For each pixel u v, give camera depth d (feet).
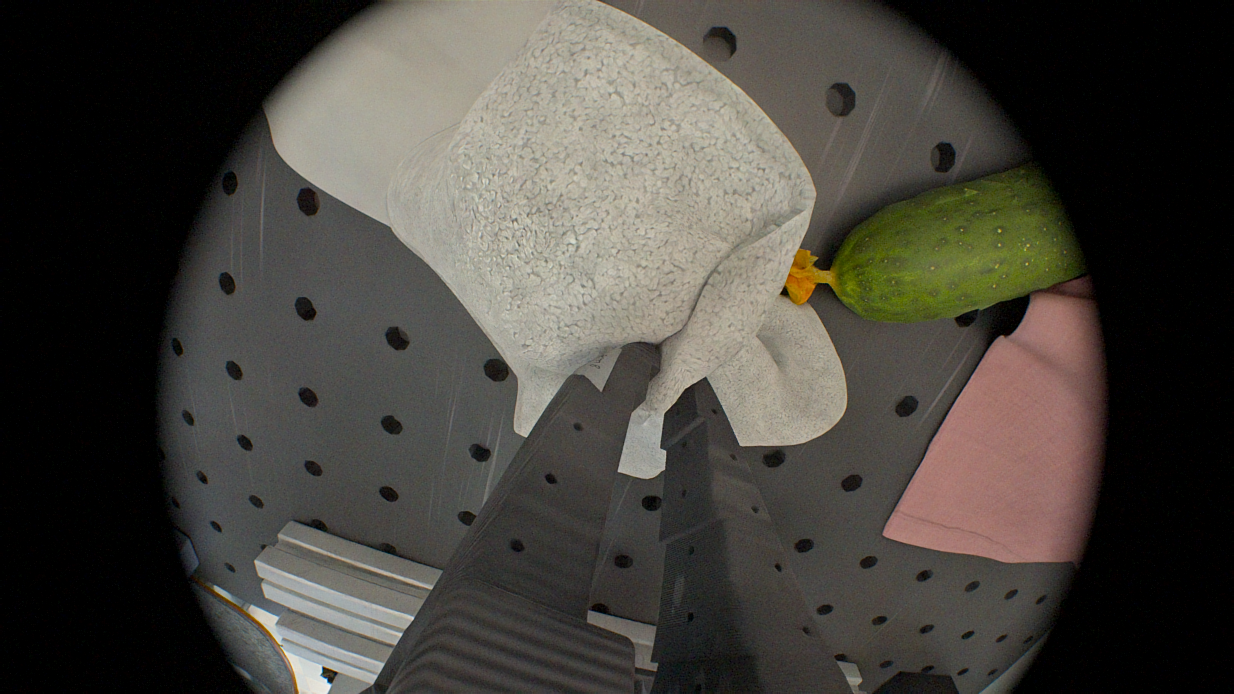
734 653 0.172
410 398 0.683
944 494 0.734
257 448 0.752
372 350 0.644
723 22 0.429
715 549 0.210
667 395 0.267
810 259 0.507
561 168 0.215
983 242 0.399
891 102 0.457
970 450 0.683
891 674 1.057
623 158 0.216
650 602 0.910
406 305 0.607
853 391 0.649
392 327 0.642
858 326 0.599
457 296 0.590
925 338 0.602
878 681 1.075
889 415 0.667
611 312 0.243
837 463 0.716
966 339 0.599
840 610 0.912
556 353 0.275
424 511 0.805
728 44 0.470
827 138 0.484
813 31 0.426
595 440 0.199
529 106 0.206
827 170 0.502
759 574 0.203
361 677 0.914
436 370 0.657
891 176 0.500
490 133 0.212
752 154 0.218
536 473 0.172
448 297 0.600
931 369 0.625
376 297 0.602
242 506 0.836
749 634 0.176
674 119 0.209
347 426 0.716
